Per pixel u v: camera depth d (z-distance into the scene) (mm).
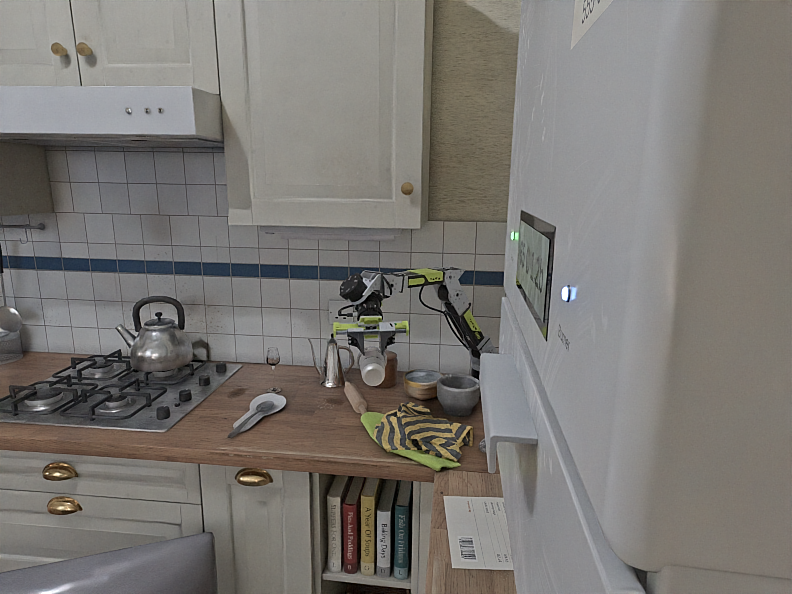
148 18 1389
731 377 137
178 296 1898
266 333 1885
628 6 157
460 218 1710
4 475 1459
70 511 1429
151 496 1409
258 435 1383
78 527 1466
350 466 1264
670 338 138
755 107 123
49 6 1416
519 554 344
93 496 1434
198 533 1415
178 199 1817
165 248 1864
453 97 1631
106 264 1906
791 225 127
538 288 295
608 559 169
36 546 1497
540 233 296
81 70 1443
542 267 284
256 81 1390
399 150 1376
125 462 1396
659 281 136
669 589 153
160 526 1434
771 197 126
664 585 153
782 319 132
